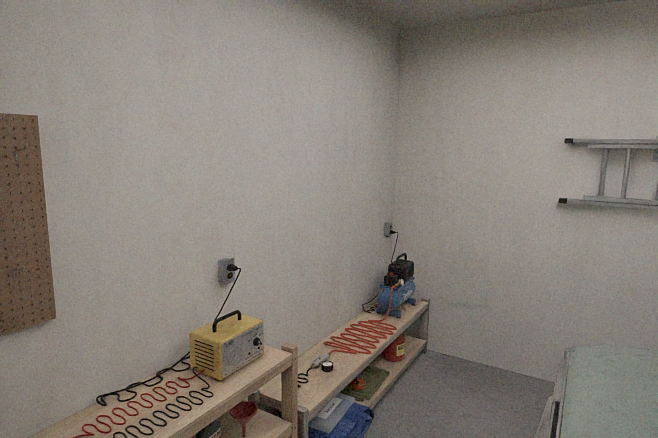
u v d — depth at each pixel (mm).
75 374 1430
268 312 2295
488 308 3341
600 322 2962
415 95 3415
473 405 2867
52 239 1327
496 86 3103
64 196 1345
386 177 3447
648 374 1663
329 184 2704
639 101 2693
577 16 2800
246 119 2009
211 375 1644
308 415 2039
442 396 2964
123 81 1474
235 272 2045
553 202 3013
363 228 3179
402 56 3427
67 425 1369
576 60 2834
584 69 2818
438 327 3572
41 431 1339
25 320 1261
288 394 1910
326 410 2334
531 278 3152
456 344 3512
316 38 2430
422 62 3352
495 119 3136
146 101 1556
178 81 1666
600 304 2948
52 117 1293
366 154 3104
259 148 2106
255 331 1763
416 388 3056
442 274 3495
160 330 1706
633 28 2660
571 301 3037
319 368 2428
